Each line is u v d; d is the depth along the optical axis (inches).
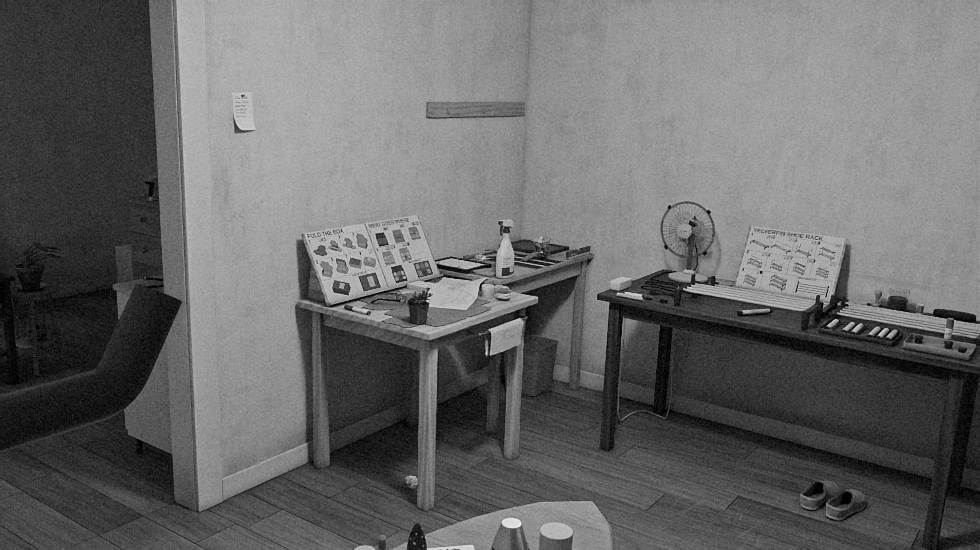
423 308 125.71
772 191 157.02
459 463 148.12
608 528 58.97
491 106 172.90
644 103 168.76
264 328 134.22
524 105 182.57
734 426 168.32
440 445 155.10
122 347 9.15
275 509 130.31
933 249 143.08
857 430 155.14
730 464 151.56
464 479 142.28
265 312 133.87
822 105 149.56
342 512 130.14
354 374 153.07
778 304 136.00
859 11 143.72
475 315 132.86
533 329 193.12
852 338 127.30
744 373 165.84
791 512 135.11
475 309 135.92
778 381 162.18
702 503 136.99
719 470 149.09
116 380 9.06
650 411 174.86
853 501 134.43
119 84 248.98
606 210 177.49
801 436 160.85
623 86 170.77
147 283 142.09
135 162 257.02
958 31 135.90
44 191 236.11
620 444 158.32
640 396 179.44
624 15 168.19
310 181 137.21
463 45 163.58
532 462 149.53
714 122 161.22
